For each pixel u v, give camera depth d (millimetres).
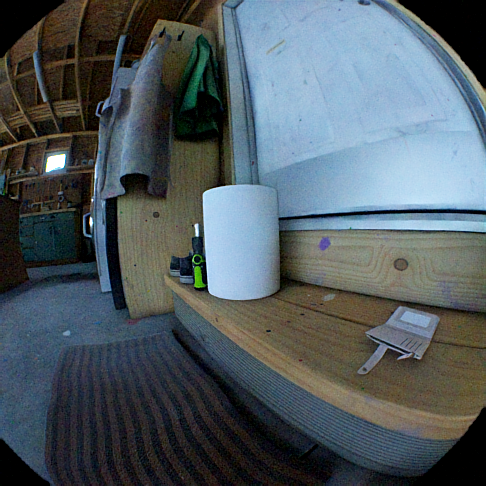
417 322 175
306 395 195
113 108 573
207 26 844
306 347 214
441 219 197
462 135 126
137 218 686
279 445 178
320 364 175
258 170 809
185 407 273
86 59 997
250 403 289
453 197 209
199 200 822
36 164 2212
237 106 746
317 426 170
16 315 481
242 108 761
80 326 561
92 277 1450
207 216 443
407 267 266
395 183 350
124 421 207
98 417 195
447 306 179
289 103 587
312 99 498
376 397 100
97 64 1572
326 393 147
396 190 351
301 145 594
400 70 193
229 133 742
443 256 195
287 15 385
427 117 203
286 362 200
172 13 1146
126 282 673
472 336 78
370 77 292
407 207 333
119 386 302
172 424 224
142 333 578
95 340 487
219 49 718
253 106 767
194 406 277
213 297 444
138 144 479
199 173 812
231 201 399
